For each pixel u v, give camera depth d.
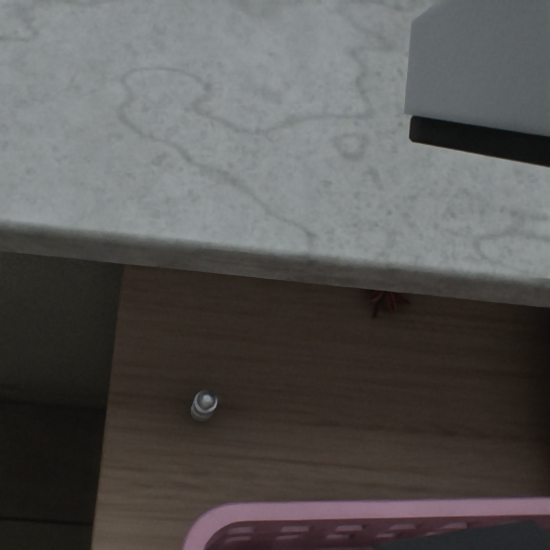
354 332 0.502
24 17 0.365
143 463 0.462
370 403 0.490
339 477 0.475
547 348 0.516
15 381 1.103
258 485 0.467
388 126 0.374
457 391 0.500
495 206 0.369
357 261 0.353
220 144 0.360
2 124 0.349
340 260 0.352
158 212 0.347
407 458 0.483
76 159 0.349
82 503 1.216
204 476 0.465
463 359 0.506
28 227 0.338
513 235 0.366
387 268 0.355
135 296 0.490
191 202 0.350
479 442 0.492
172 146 0.356
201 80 0.368
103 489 0.455
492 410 0.499
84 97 0.358
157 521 0.454
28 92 0.355
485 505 0.400
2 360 0.997
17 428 1.234
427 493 0.479
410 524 0.429
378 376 0.496
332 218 0.357
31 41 0.362
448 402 0.497
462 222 0.364
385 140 0.371
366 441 0.483
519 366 0.510
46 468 1.223
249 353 0.489
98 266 0.676
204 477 0.465
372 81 0.380
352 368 0.495
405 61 0.385
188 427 0.472
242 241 0.348
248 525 0.396
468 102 0.055
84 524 1.209
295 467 0.473
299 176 0.360
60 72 0.360
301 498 0.468
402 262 0.355
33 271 0.697
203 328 0.490
